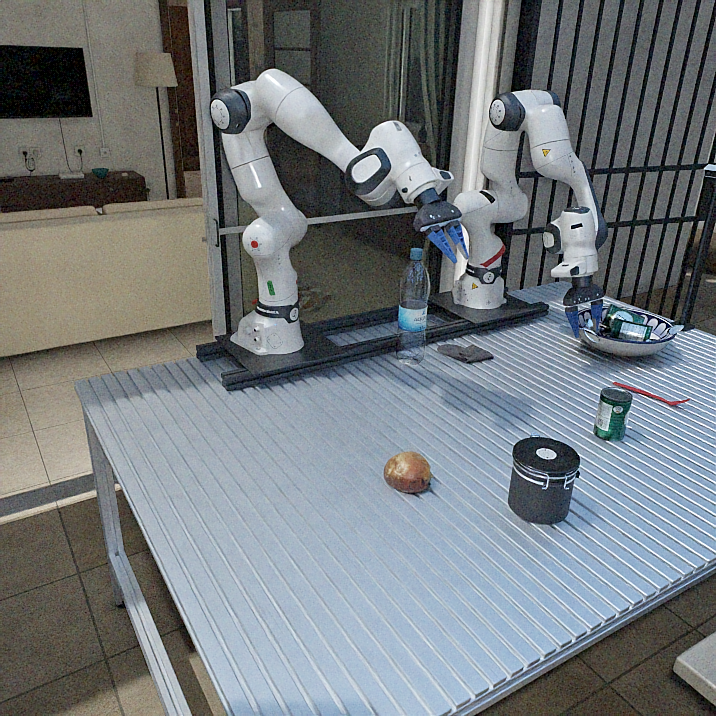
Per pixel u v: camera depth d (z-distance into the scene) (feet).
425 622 3.515
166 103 21.215
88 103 19.823
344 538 4.100
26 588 7.149
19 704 5.916
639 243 12.614
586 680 6.259
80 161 20.536
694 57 11.474
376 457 4.944
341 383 6.005
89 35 19.452
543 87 9.972
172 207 12.782
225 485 4.568
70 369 11.929
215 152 7.973
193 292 12.987
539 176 9.855
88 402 5.584
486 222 7.028
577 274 5.899
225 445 5.084
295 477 4.671
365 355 6.481
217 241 8.287
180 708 5.102
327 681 3.191
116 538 6.561
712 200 6.834
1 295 11.216
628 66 9.647
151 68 19.445
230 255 8.571
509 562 3.943
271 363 6.002
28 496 8.561
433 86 9.954
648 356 6.723
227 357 6.455
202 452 4.933
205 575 3.790
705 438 5.287
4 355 11.605
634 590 3.805
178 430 5.213
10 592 7.095
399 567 3.882
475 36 9.389
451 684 3.179
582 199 6.258
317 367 6.228
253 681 3.169
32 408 10.634
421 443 5.114
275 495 4.478
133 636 6.596
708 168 6.773
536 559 3.973
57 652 6.414
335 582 3.761
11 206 18.746
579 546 4.109
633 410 5.674
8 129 19.261
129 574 6.348
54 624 6.717
